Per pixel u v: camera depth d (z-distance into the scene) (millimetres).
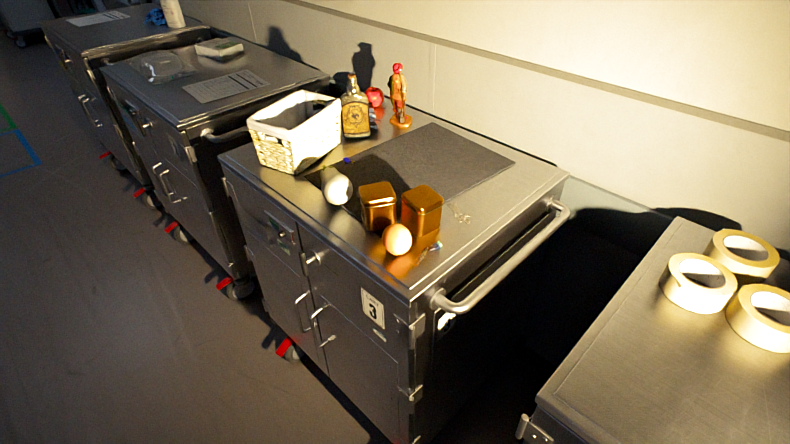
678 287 809
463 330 1152
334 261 1027
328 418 1672
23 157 3246
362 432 1629
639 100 1039
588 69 1094
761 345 746
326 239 993
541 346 1726
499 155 1257
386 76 1641
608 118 1114
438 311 973
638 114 1057
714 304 790
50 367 1858
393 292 877
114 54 2141
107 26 2380
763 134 898
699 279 868
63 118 3761
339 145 1320
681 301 814
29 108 3928
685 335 771
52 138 3477
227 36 2390
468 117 1446
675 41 935
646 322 794
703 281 863
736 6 839
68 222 2633
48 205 2771
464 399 1481
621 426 646
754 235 903
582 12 1042
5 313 2090
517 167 1213
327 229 1013
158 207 2723
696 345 755
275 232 1234
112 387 1782
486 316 1241
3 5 4997
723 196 1008
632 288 864
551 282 1525
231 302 2129
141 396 1750
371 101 1499
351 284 1018
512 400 1722
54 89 4273
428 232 993
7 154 3283
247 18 2177
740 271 848
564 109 1189
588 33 1054
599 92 1100
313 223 1033
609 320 799
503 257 1123
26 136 3507
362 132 1331
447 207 1071
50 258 2387
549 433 717
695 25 898
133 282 2240
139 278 2262
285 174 1195
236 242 1839
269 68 1847
